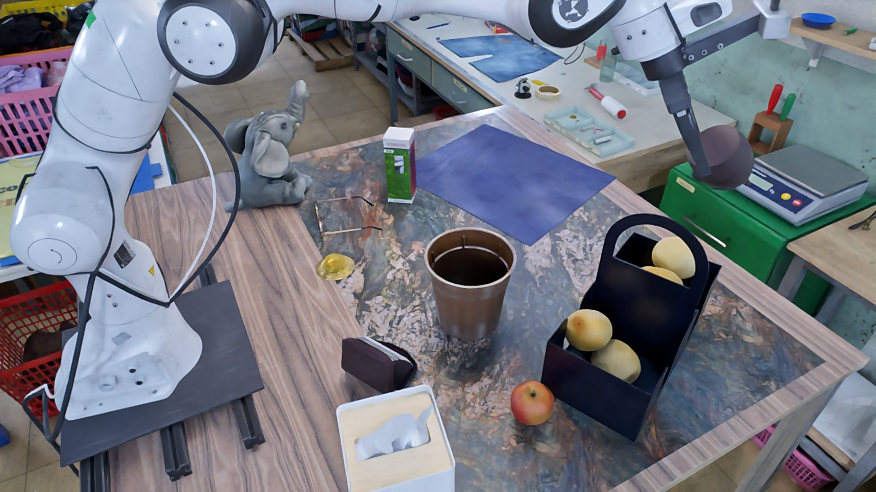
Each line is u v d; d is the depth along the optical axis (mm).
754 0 670
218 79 586
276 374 971
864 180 1583
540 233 1283
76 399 866
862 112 1625
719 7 621
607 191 1424
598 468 835
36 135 2083
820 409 1095
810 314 1934
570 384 889
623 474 827
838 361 995
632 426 850
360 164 1525
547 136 1655
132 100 643
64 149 717
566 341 1030
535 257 1218
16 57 2184
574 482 818
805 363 990
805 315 1084
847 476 1547
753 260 1595
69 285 2072
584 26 621
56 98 655
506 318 1075
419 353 1007
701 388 948
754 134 1866
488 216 1334
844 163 1711
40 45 2329
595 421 898
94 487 786
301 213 1345
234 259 1213
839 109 1679
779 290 1570
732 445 874
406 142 1272
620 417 856
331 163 1529
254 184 1303
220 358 953
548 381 920
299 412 911
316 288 1142
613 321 998
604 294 979
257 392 942
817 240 1489
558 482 818
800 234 1514
